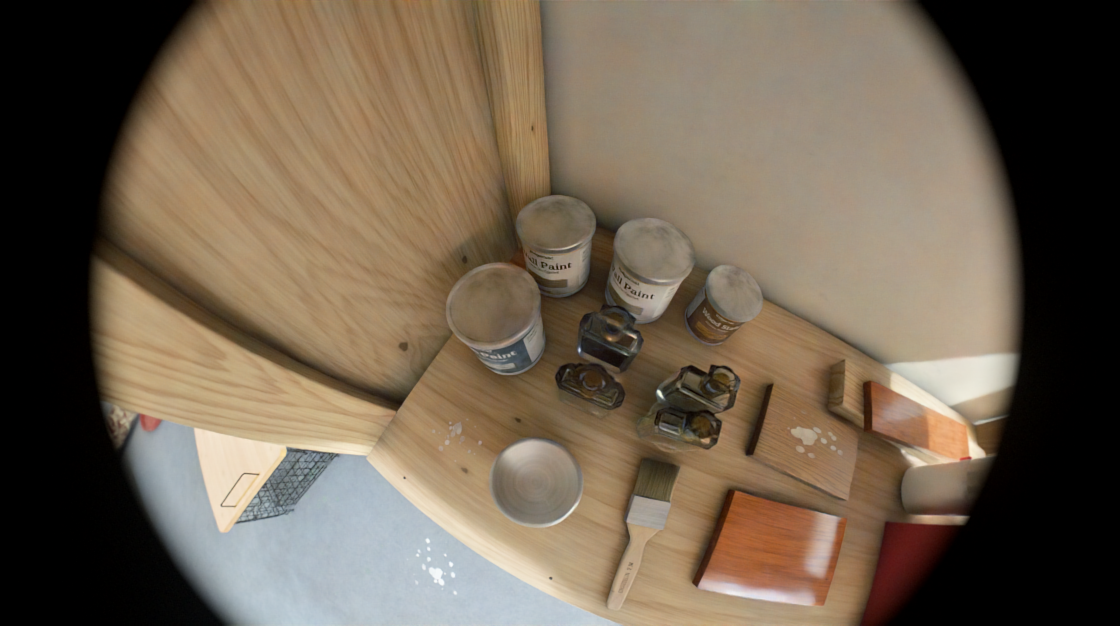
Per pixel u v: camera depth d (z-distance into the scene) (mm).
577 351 402
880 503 209
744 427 325
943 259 169
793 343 385
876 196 203
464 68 252
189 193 85
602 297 449
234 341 129
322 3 98
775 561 202
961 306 170
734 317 312
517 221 374
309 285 210
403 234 301
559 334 418
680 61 241
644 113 322
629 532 260
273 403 168
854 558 176
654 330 415
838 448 266
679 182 380
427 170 290
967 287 152
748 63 201
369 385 334
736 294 331
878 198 203
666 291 344
